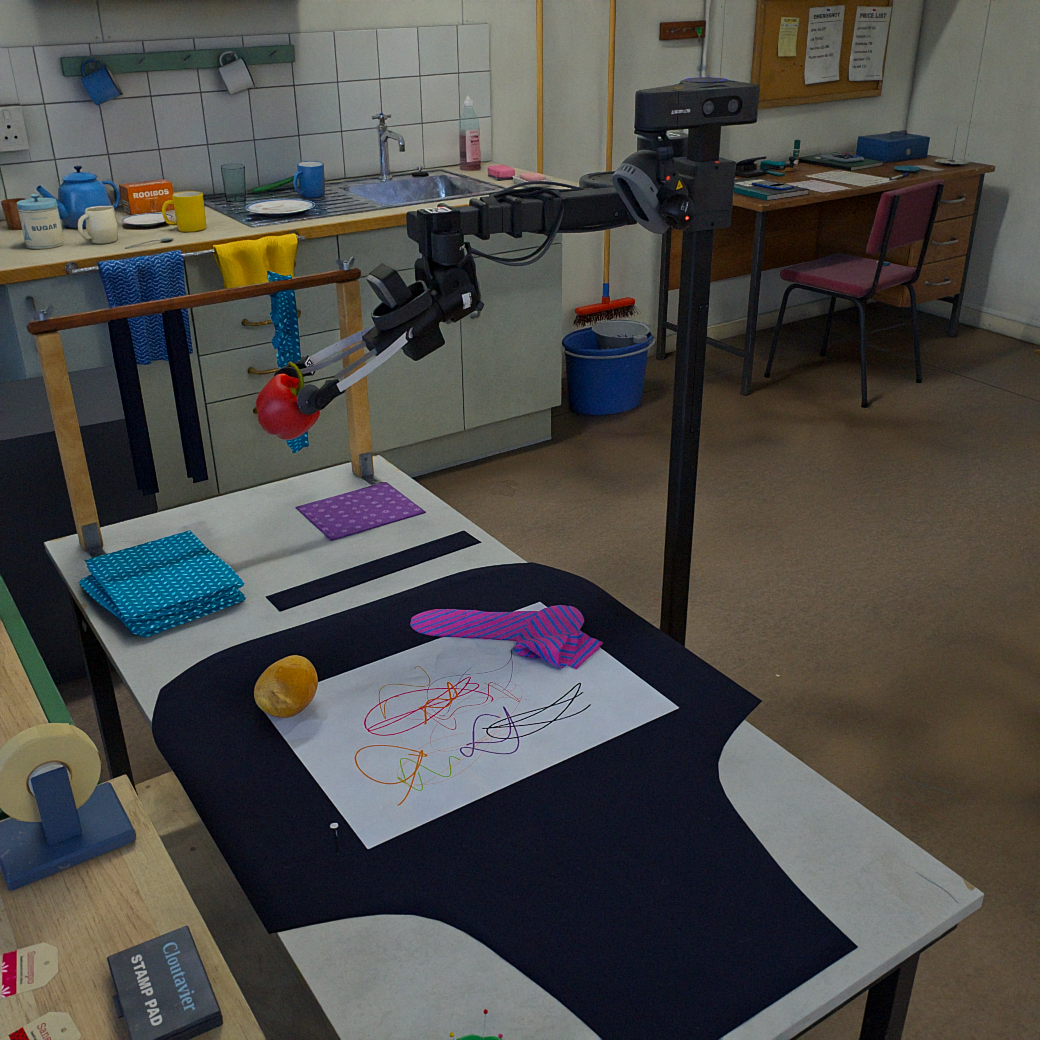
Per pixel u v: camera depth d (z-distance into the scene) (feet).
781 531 11.010
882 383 14.702
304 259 10.336
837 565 10.394
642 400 14.238
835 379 14.856
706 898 3.513
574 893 3.537
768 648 9.176
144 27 10.524
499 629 4.899
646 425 13.491
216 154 11.316
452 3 12.145
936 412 13.771
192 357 10.089
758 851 3.693
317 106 11.712
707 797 3.930
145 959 3.094
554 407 14.052
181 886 3.409
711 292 15.980
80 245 9.538
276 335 5.848
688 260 5.623
